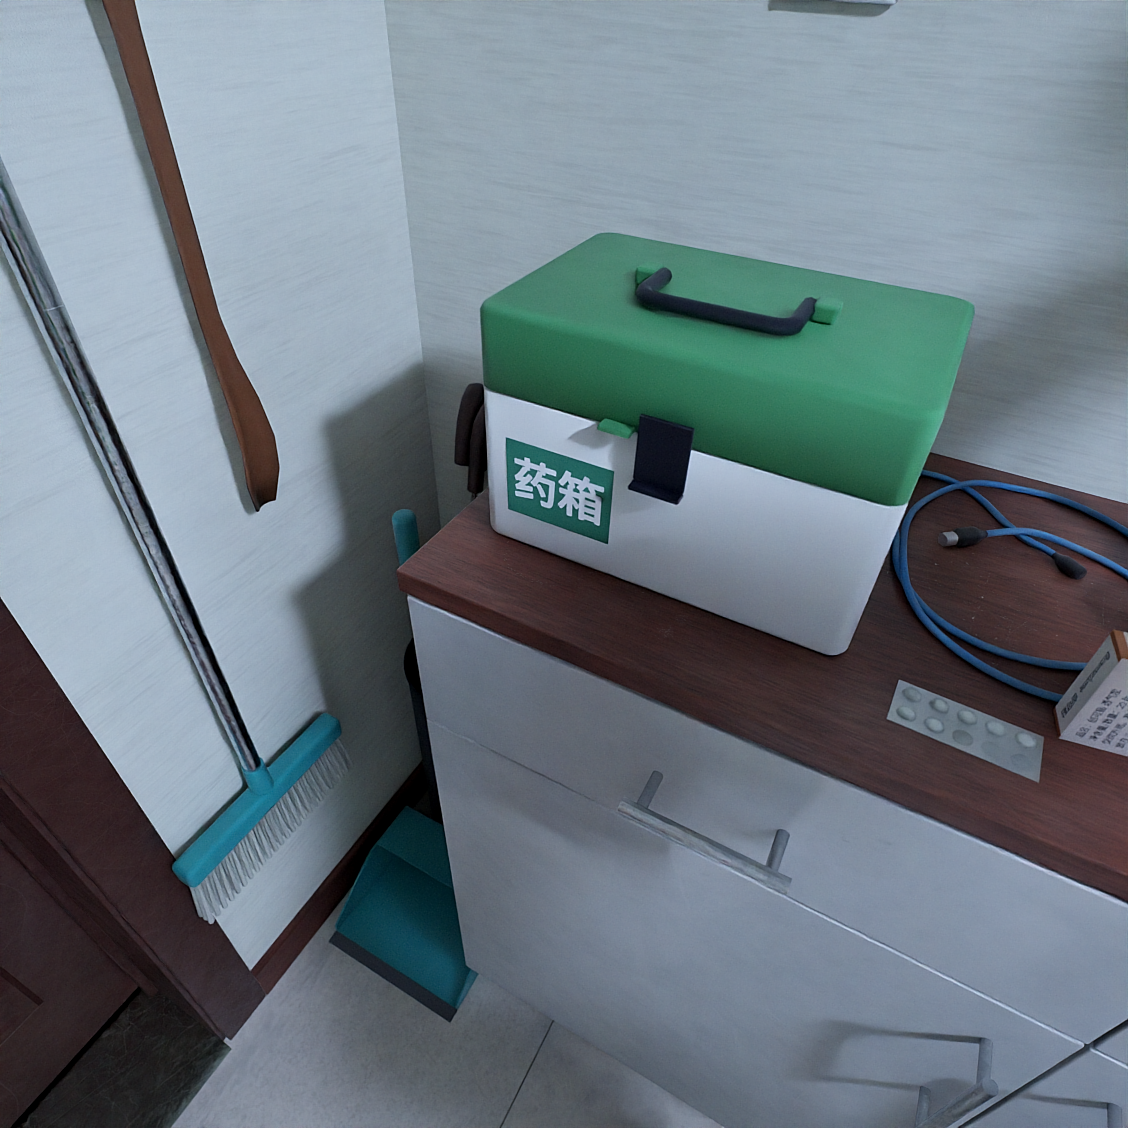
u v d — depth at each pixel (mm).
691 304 450
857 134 607
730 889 590
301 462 849
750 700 472
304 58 677
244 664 878
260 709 933
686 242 726
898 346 436
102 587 675
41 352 561
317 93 702
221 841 867
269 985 1160
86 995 1065
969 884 452
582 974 858
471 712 628
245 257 692
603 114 695
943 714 466
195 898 891
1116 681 415
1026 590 559
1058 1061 511
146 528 639
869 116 596
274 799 929
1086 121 535
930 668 496
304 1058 1101
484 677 586
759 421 423
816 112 612
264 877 1067
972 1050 555
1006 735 455
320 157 730
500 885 822
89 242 565
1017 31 526
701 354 422
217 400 718
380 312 883
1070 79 527
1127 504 648
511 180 778
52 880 909
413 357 969
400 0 726
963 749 446
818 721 460
